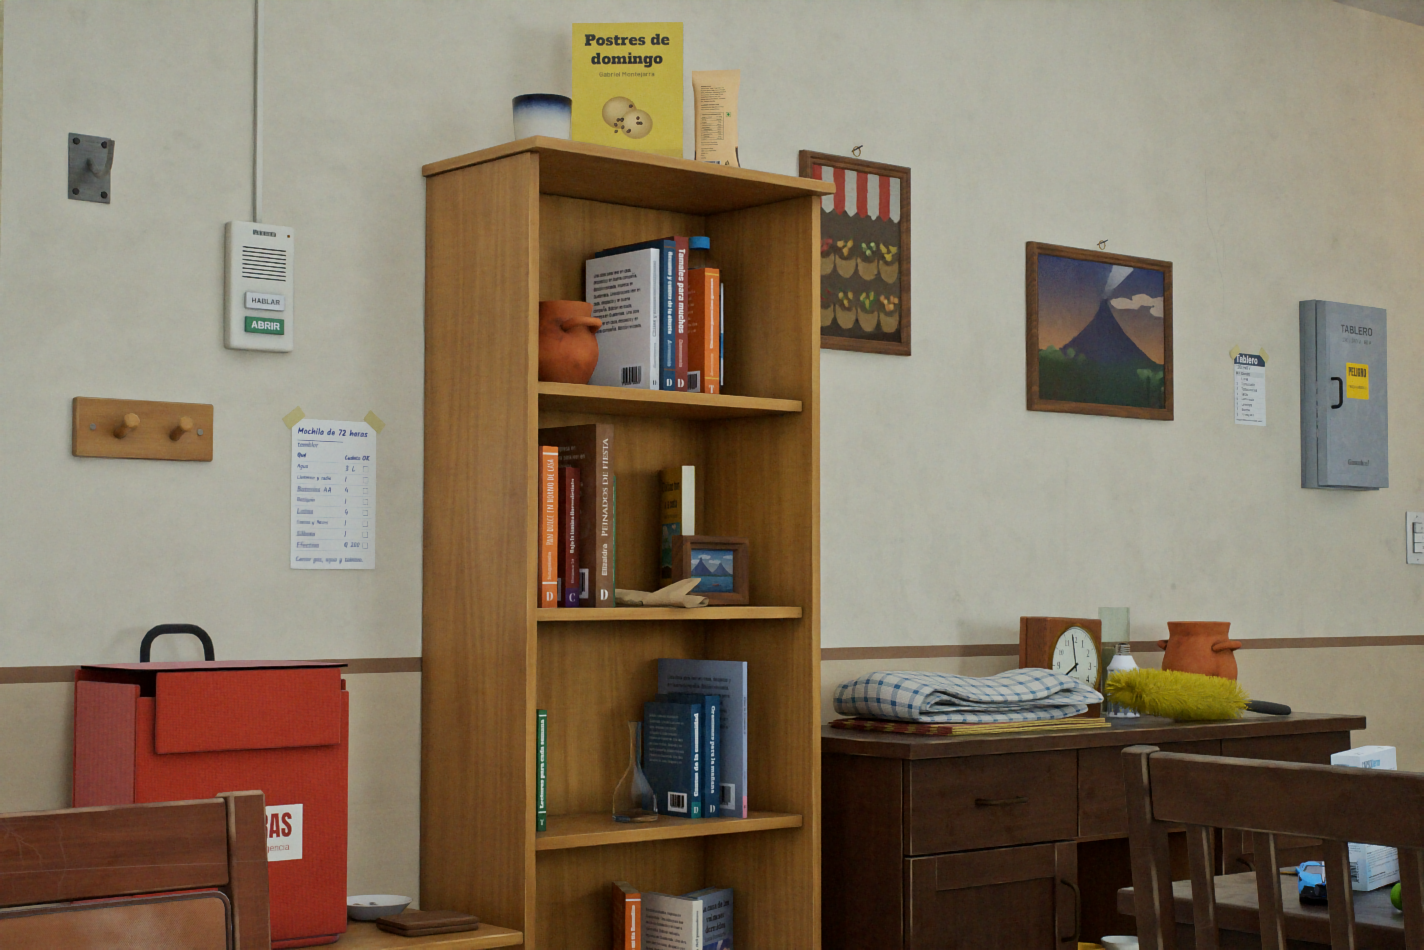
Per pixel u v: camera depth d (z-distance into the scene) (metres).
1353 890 2.486
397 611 3.280
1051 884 3.610
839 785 3.523
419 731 3.296
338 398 3.229
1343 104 4.878
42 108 2.958
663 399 3.294
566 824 3.297
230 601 3.106
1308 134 4.791
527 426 3.108
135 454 3.004
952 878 3.454
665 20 3.651
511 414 3.139
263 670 2.839
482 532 3.186
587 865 3.472
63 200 2.971
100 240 3.003
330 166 3.235
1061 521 4.234
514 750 3.106
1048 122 4.252
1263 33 4.700
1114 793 3.708
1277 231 4.707
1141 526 4.385
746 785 3.398
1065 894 3.620
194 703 2.775
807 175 3.816
